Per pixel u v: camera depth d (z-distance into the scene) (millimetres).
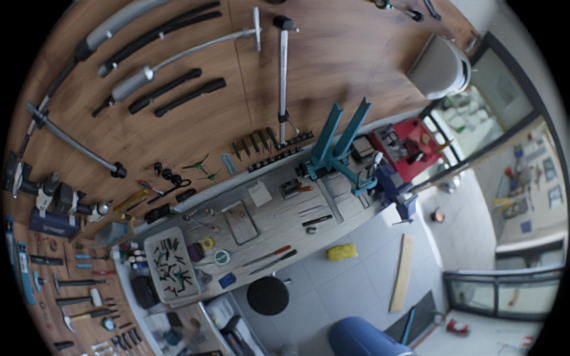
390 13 271
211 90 344
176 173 602
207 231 959
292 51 362
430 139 1280
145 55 186
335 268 1732
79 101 136
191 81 314
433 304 1565
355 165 1131
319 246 968
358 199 1062
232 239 955
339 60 445
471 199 2085
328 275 1708
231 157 716
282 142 696
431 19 269
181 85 308
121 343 352
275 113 587
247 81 402
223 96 410
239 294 1602
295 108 609
